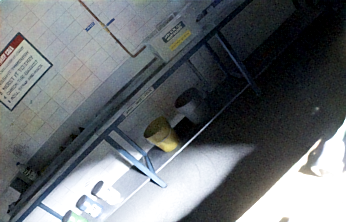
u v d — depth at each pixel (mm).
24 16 1724
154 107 2319
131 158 1865
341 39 1795
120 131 2210
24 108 1954
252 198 1396
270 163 1490
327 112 1434
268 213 451
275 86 2007
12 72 1820
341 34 1836
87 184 2369
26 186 1976
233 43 2344
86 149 1733
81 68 2003
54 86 1980
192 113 2010
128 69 2109
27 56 1820
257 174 1501
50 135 2101
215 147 1993
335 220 350
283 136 1569
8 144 2003
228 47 1805
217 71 2391
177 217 1702
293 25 2162
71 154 1744
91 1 1849
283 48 2004
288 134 1550
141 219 1953
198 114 2022
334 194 382
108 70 2079
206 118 2068
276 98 1891
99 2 1871
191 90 2126
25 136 2031
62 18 1824
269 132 1688
